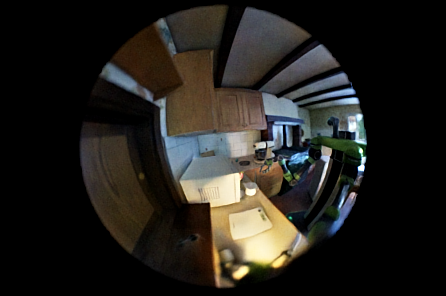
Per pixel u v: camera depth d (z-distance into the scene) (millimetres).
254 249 134
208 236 186
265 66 581
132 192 153
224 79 927
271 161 651
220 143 1473
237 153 1552
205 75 370
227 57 459
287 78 693
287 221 217
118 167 120
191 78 360
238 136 1507
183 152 621
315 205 320
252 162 1200
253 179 1030
